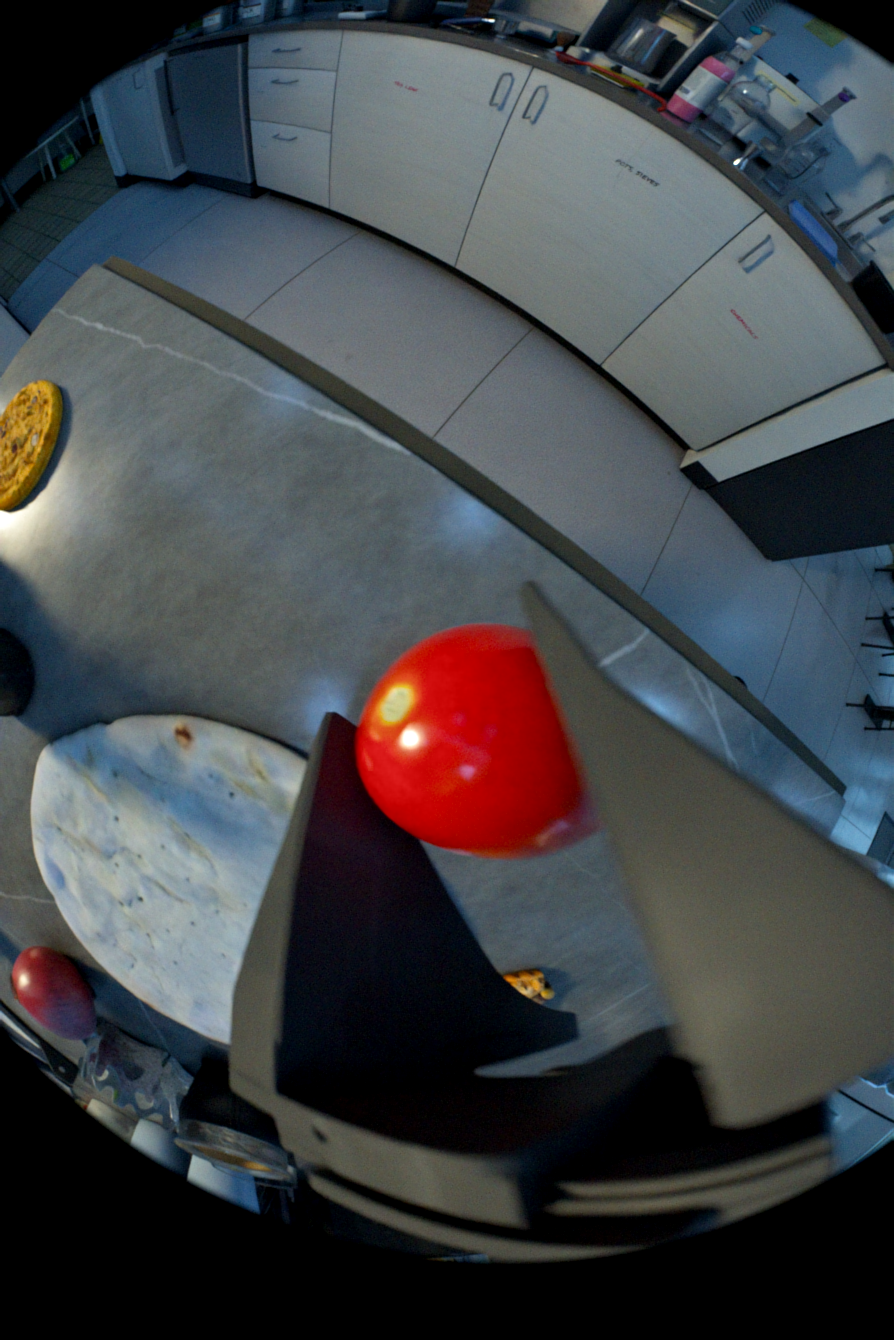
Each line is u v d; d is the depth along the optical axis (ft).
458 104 1.478
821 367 2.291
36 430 0.350
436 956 0.206
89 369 0.410
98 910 0.336
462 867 0.610
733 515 4.679
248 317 3.046
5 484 0.323
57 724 0.387
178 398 0.490
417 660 0.229
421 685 0.210
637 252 2.393
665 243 2.182
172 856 0.428
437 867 0.597
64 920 0.298
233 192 2.770
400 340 3.563
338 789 0.235
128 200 2.071
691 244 2.068
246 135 1.765
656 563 4.337
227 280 2.926
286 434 0.556
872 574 6.272
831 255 1.420
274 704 0.537
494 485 0.678
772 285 1.975
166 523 0.489
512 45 0.848
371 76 1.178
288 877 0.170
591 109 1.284
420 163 2.185
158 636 0.479
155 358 0.467
